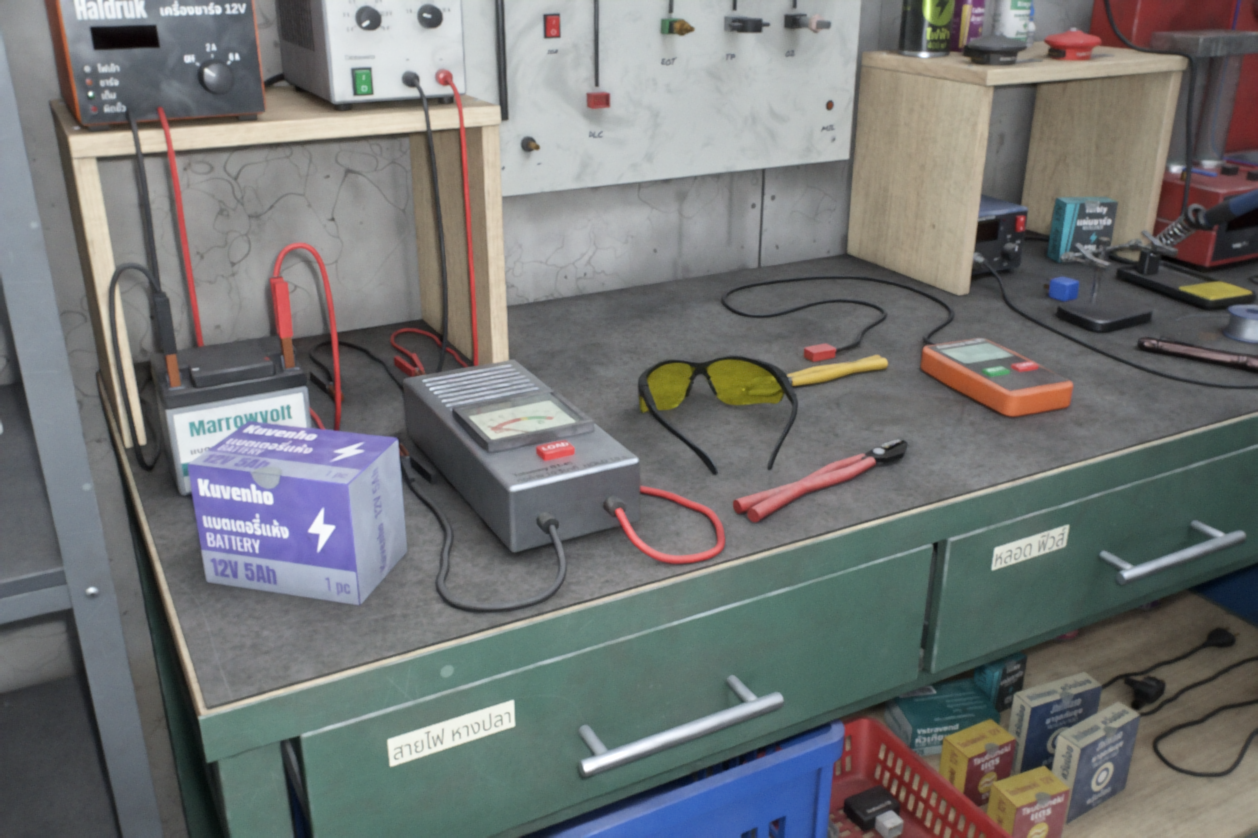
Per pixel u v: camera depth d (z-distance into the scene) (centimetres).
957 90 141.6
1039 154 175.0
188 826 143.0
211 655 75.3
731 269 159.9
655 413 103.0
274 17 120.7
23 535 89.8
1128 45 155.9
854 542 91.8
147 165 119.8
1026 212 154.2
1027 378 114.2
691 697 89.0
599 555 87.3
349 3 101.6
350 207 131.5
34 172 115.1
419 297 139.3
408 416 104.3
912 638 99.4
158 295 90.8
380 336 132.9
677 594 84.7
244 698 71.4
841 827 151.5
